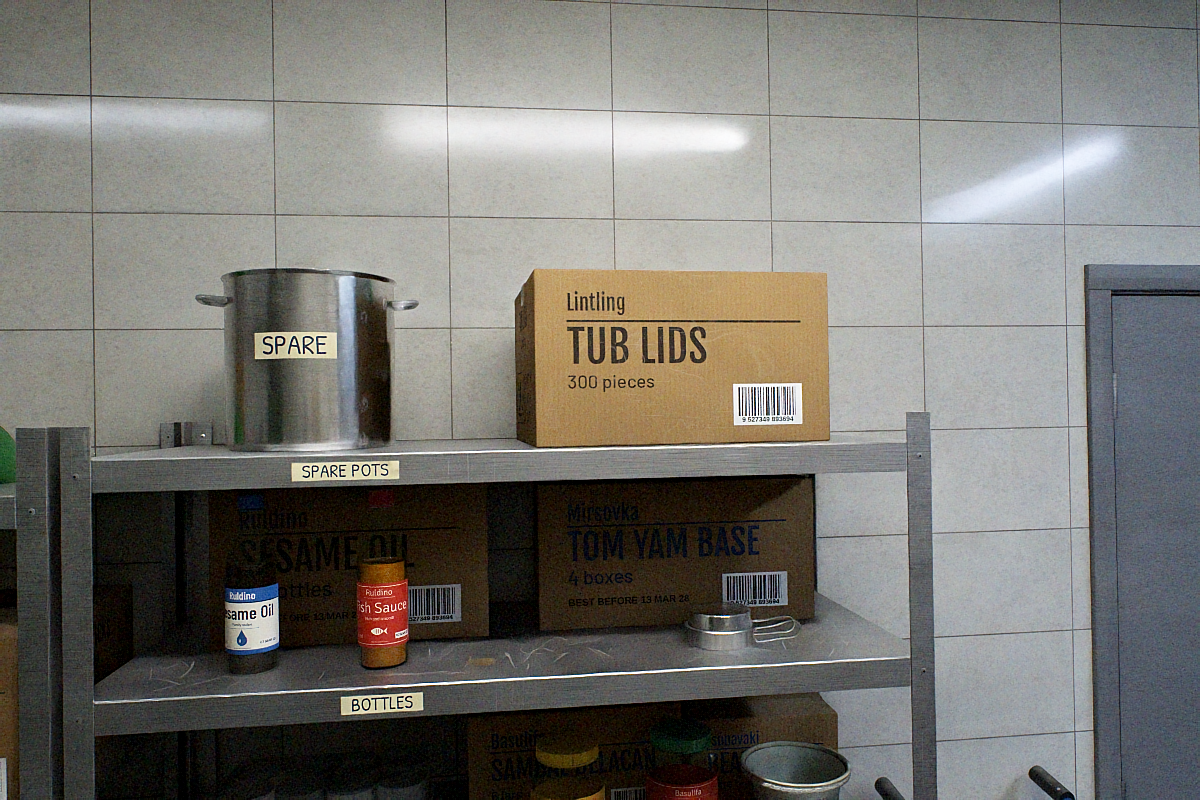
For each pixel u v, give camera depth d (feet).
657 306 3.834
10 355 4.718
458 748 5.010
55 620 3.375
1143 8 5.622
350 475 3.471
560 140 5.120
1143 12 5.622
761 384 3.917
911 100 5.409
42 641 3.316
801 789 3.908
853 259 5.349
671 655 3.851
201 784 4.769
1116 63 5.593
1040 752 5.480
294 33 4.928
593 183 5.143
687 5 5.228
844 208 5.345
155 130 4.826
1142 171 5.610
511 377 5.069
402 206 4.997
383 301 4.018
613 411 3.793
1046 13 5.533
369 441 3.909
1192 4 5.668
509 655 3.891
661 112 5.201
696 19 5.234
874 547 5.349
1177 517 5.627
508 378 5.067
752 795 4.418
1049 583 5.499
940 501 5.408
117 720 3.350
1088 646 5.529
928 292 5.411
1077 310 5.541
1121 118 5.594
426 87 5.022
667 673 3.632
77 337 4.763
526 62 5.098
